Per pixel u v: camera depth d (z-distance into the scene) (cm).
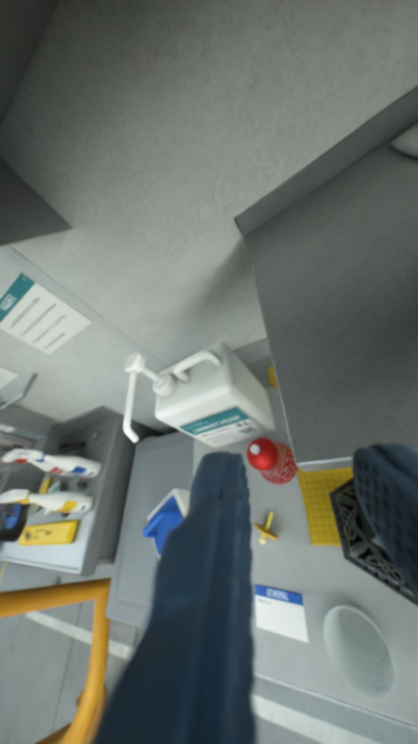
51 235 41.5
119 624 145.1
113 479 89.8
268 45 25.0
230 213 38.2
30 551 90.7
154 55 25.7
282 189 34.9
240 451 56.8
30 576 216.4
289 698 91.2
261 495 49.0
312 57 25.6
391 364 17.0
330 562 37.8
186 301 52.8
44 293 51.2
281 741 87.2
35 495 72.2
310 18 23.6
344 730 80.6
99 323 58.6
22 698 158.5
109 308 54.9
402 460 5.1
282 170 33.5
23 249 43.7
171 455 86.0
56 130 30.6
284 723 88.8
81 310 55.3
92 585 117.3
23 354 69.9
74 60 26.0
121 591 70.4
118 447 96.5
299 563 39.9
